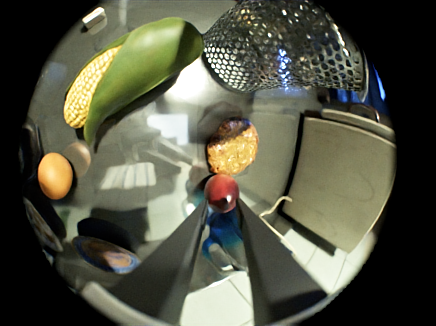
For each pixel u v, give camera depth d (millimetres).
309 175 251
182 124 129
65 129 59
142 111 104
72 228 74
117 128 96
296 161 322
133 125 104
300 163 278
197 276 170
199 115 135
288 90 207
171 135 127
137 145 112
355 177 116
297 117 256
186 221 72
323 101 363
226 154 154
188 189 157
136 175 119
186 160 144
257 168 215
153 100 106
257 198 252
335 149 172
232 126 149
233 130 150
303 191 269
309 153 248
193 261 50
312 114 222
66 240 60
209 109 137
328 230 167
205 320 65
